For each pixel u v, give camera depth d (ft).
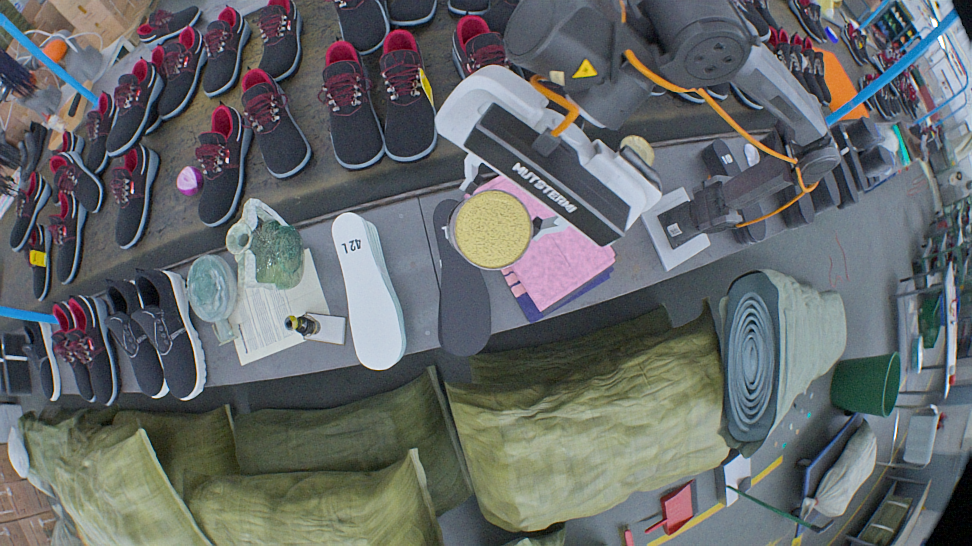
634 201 0.886
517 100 0.801
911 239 4.536
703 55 0.487
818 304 2.899
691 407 2.130
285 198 2.196
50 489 2.137
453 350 1.790
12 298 2.001
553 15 0.536
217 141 1.914
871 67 3.006
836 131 2.114
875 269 4.388
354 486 2.517
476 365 3.977
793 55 2.175
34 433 2.016
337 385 4.240
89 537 1.079
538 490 2.157
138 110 1.861
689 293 4.444
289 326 1.657
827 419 3.725
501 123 0.696
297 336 1.994
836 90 2.576
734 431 1.712
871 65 3.033
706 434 2.095
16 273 2.092
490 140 0.688
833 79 2.630
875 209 4.766
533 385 2.724
